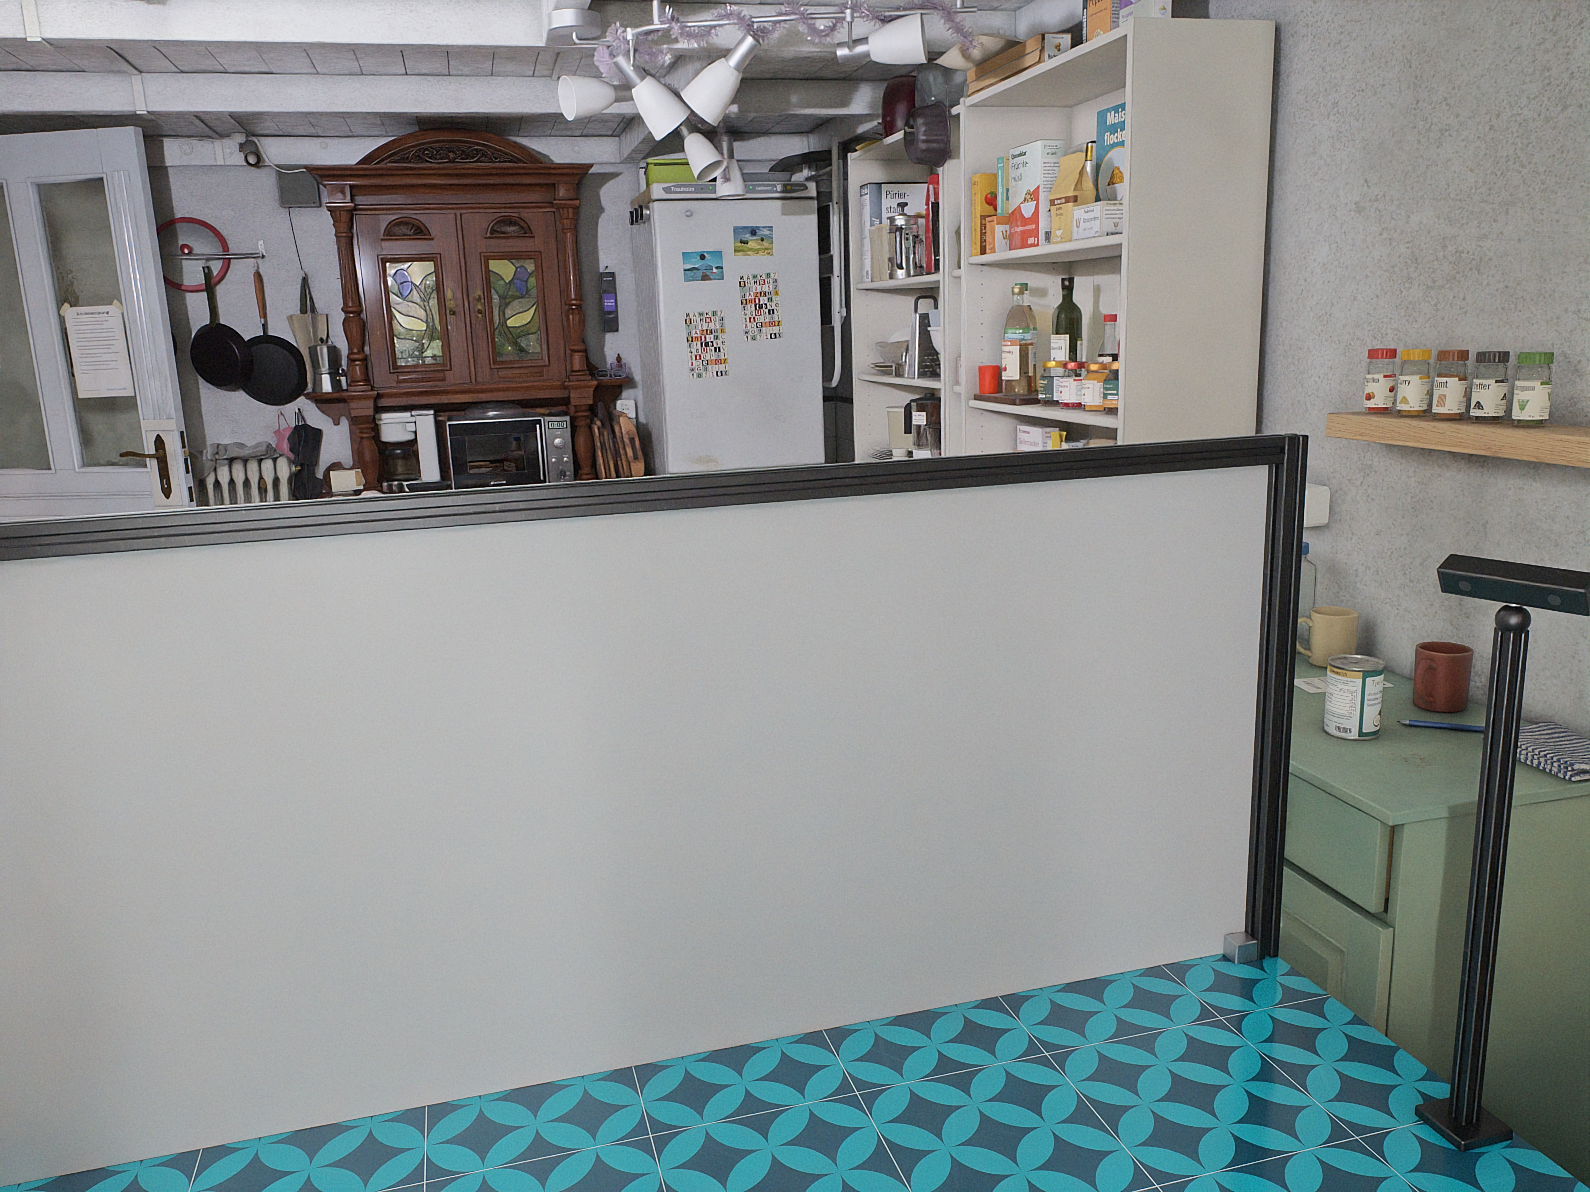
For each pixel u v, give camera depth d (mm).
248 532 1076
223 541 1072
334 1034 1221
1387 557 2112
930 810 1351
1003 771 1365
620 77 2702
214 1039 1190
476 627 1176
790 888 1324
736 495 1187
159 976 1163
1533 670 1836
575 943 1270
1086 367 2568
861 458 4029
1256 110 2266
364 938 1209
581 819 1244
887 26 2358
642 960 1295
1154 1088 1247
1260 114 2270
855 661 1290
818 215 4647
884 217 3782
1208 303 2323
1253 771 1454
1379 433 1950
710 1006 1327
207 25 2599
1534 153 1753
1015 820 1383
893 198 3777
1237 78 2244
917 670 1311
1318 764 1695
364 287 4399
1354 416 2003
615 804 1251
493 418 4564
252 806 1154
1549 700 1813
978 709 1341
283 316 4627
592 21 2483
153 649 1103
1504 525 1864
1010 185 2811
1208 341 2339
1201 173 2264
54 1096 1160
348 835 1184
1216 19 2211
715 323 4381
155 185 4431
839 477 1211
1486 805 1098
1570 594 1002
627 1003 1300
